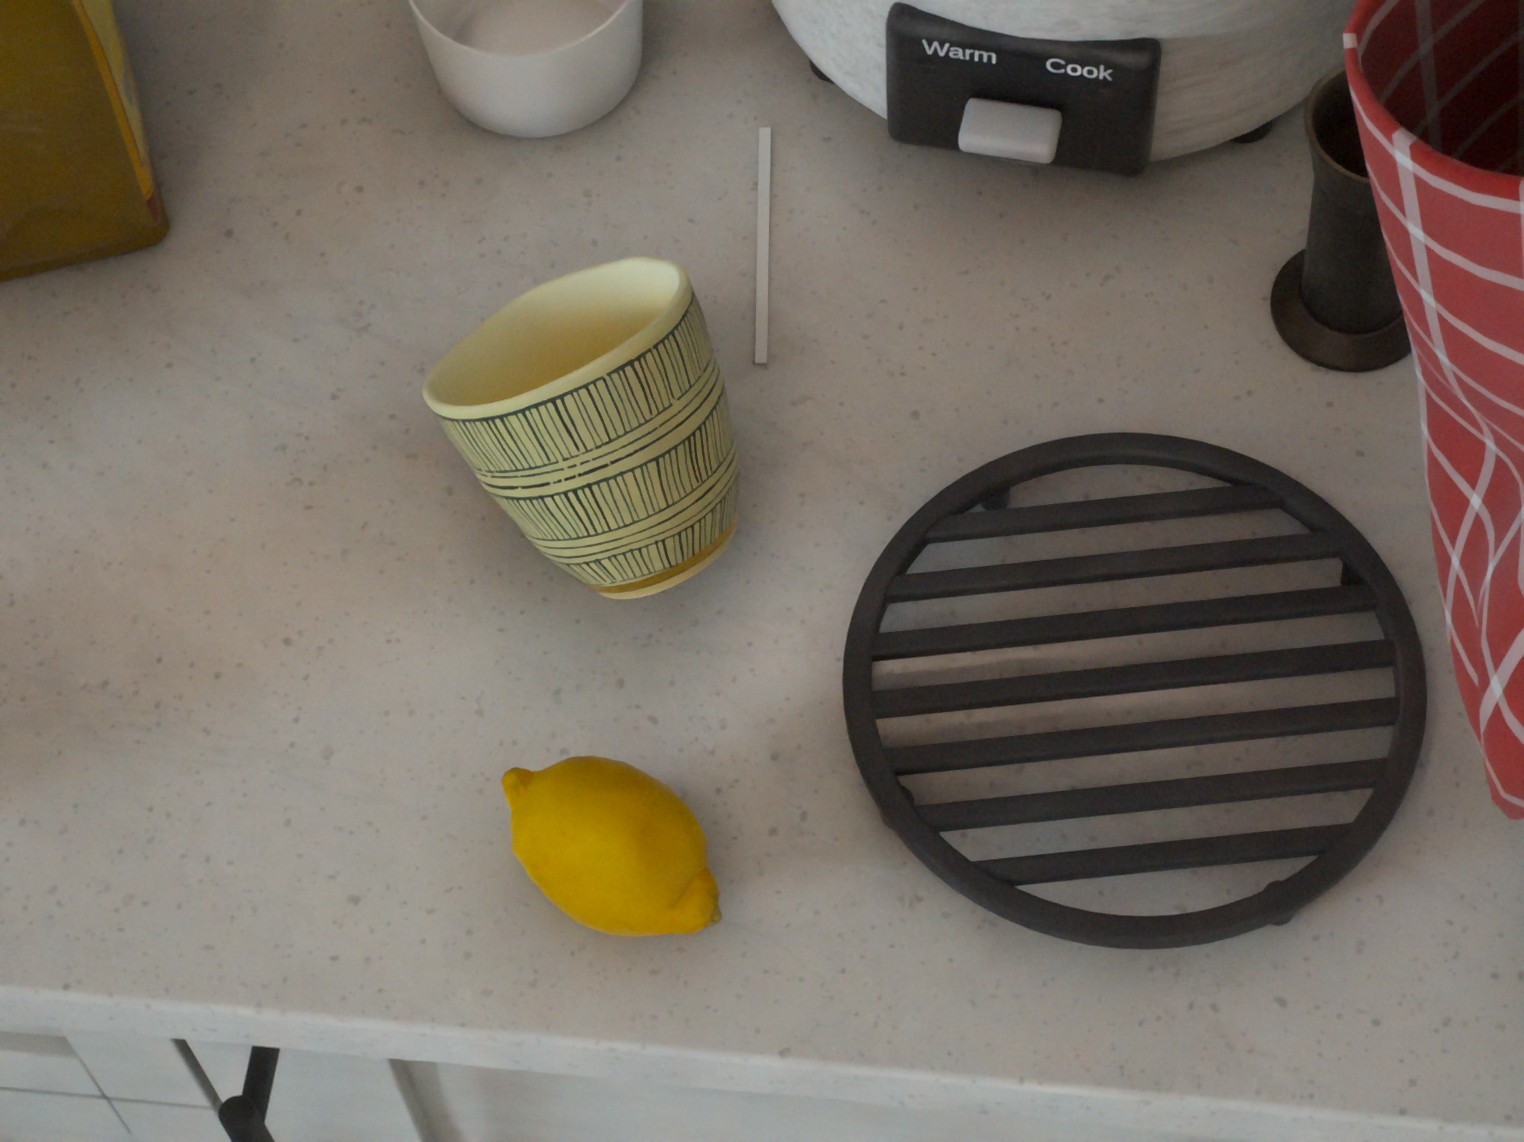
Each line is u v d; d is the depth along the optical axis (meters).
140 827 0.968
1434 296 0.730
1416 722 0.946
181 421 1.043
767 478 1.021
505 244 1.073
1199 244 1.059
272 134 1.101
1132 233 1.063
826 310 1.053
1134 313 1.046
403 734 0.980
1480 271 0.699
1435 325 0.745
